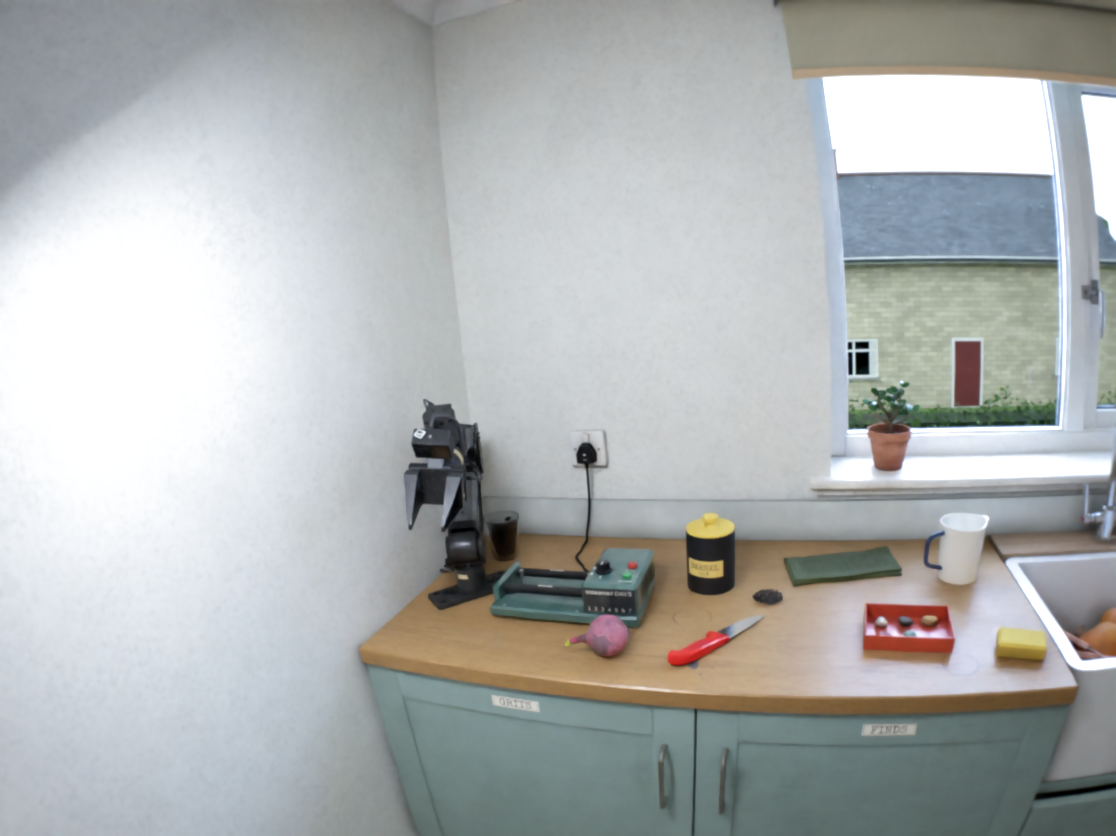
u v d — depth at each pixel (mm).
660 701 957
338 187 1141
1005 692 763
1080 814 754
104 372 686
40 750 537
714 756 964
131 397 728
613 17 1292
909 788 864
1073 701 722
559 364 1552
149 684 719
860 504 1356
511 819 1166
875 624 1024
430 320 1480
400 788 1274
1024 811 794
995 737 790
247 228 924
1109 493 1081
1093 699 745
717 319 1400
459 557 1292
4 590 532
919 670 872
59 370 620
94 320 668
